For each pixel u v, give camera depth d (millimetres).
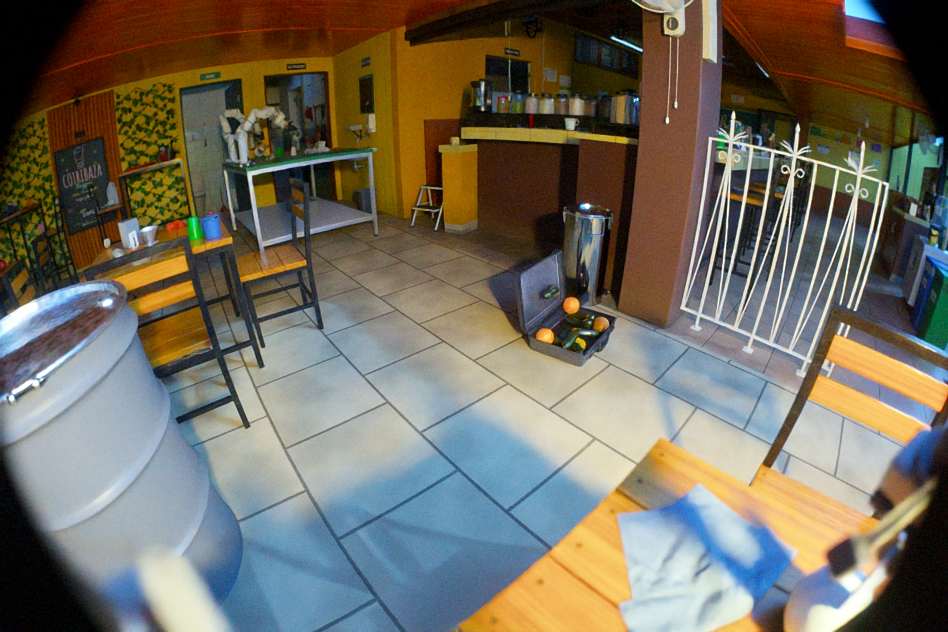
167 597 64
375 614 857
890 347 1884
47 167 2756
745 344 2061
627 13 3961
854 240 4784
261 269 1960
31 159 2542
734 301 2595
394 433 1527
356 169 4775
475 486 1294
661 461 498
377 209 5123
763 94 6232
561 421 1585
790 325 2248
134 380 661
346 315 2437
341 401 1696
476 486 1294
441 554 1050
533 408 1664
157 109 3621
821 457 1210
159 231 1852
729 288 2810
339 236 4046
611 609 316
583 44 5551
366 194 4713
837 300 2615
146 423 676
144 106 3478
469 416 1624
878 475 1023
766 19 1682
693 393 1698
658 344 2100
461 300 2621
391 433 1527
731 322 2309
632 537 394
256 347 1845
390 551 1052
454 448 1459
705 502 423
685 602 305
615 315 2417
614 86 6476
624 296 2413
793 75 2837
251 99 4449
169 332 1340
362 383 1819
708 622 272
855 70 1876
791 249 3922
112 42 1779
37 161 2619
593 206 2507
